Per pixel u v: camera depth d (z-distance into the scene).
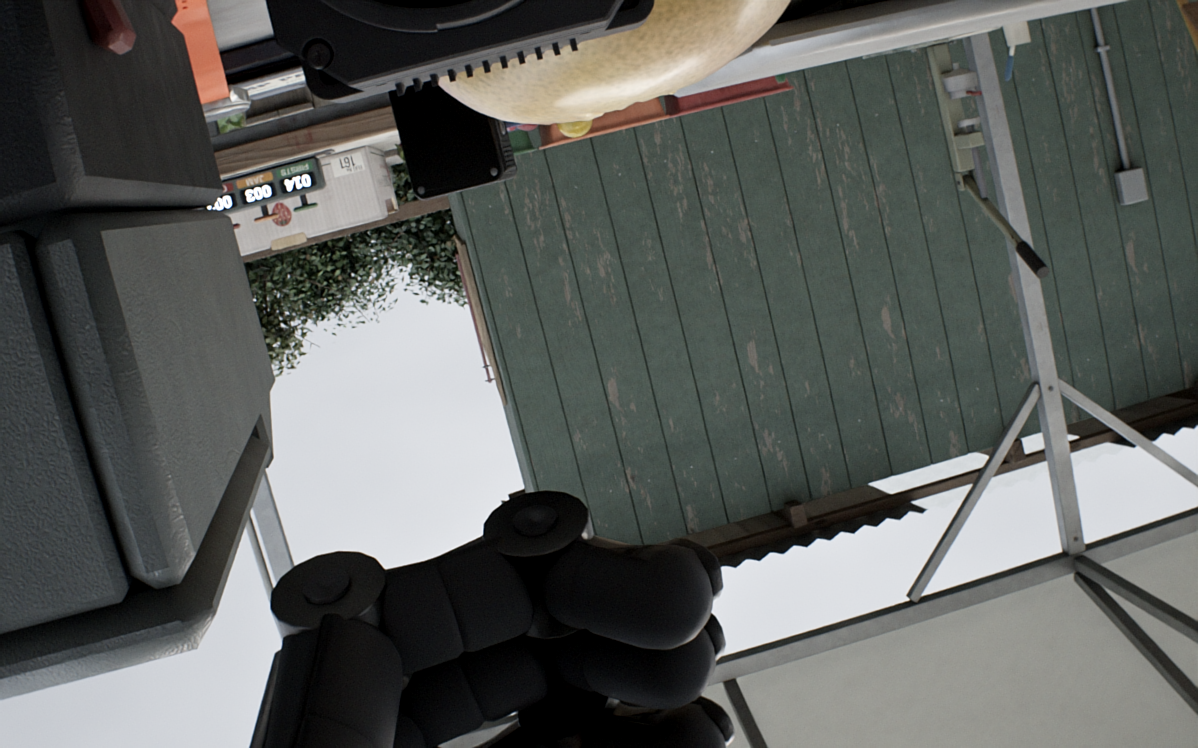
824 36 0.425
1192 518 3.070
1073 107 4.143
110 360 0.205
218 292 0.339
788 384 4.148
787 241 4.085
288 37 0.235
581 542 0.140
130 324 0.211
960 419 4.238
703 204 4.036
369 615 0.135
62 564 0.206
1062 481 3.009
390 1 0.237
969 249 4.167
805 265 4.104
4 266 0.199
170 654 0.216
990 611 3.054
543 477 4.093
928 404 4.216
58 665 0.208
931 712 2.778
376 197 2.203
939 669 2.900
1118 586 2.819
